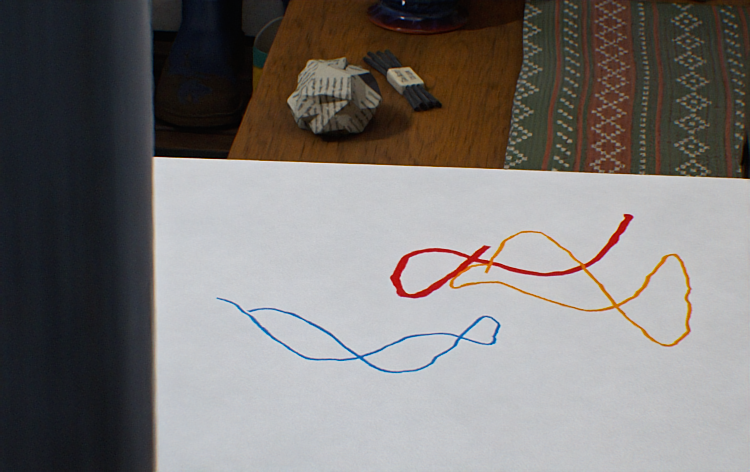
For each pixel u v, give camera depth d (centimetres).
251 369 52.2
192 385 51.5
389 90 158.5
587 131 150.5
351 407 50.8
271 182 61.7
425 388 51.7
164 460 48.5
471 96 157.9
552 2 172.8
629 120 152.5
